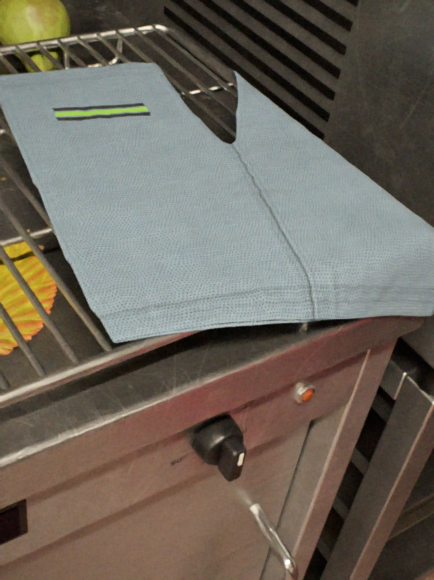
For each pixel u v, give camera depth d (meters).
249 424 0.527
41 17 0.654
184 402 0.435
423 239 0.502
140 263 0.445
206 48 0.862
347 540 0.926
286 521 0.737
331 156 0.557
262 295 0.439
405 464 0.793
